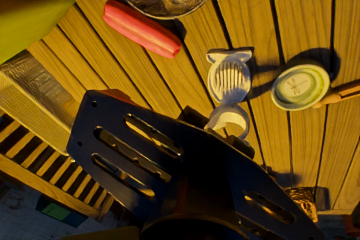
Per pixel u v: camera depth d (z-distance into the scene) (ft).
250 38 0.817
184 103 1.247
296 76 0.866
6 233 5.667
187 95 1.189
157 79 1.151
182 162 0.250
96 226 9.004
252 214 0.257
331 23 0.674
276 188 0.238
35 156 3.015
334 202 1.786
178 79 1.109
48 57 1.214
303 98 0.941
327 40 0.721
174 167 0.254
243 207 0.256
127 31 0.836
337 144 1.161
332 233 8.953
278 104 0.973
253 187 0.243
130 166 0.266
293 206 0.242
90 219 8.807
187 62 1.008
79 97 1.482
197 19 0.813
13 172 2.687
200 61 0.980
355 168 1.300
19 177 2.753
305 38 0.743
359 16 0.622
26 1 0.551
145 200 0.281
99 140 0.264
